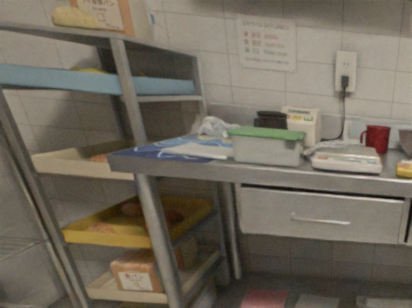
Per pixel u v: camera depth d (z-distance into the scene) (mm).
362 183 728
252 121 1190
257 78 1138
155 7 1039
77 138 1242
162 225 835
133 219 1193
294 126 956
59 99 1174
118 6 850
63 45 1092
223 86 1151
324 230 786
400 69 1122
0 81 778
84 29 722
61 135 1236
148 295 1096
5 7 1041
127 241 993
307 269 1534
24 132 1232
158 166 711
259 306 1202
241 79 1140
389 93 1160
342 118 1183
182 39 1082
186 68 1124
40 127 1222
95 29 799
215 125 1031
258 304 1211
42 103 1181
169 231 1035
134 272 1097
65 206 1381
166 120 1208
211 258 1363
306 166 765
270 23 1055
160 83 930
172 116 1201
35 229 1406
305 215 767
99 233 980
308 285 1485
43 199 926
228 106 1165
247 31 1066
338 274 1548
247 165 720
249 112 1174
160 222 827
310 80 1140
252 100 1173
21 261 1357
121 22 867
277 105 1181
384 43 1085
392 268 1529
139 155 710
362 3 1032
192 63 1116
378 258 1502
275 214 766
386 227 781
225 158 740
